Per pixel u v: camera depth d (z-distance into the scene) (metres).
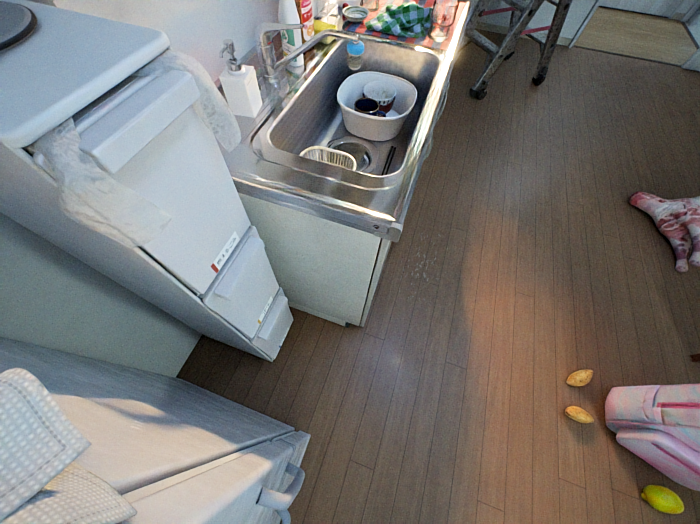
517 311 1.303
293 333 1.218
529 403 1.110
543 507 0.950
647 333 1.270
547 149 1.898
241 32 0.720
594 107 2.171
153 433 0.321
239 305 0.664
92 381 0.448
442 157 1.823
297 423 1.050
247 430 0.578
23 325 0.565
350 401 1.093
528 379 1.155
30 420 0.136
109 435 0.264
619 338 1.254
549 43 2.040
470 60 2.478
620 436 1.003
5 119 0.223
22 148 0.238
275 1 0.808
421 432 1.048
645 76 2.437
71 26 0.305
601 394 1.135
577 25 2.550
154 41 0.296
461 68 2.403
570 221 1.587
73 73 0.259
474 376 1.154
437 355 1.191
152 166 0.333
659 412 0.899
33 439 0.136
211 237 0.482
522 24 1.820
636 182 1.764
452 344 1.217
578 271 1.423
